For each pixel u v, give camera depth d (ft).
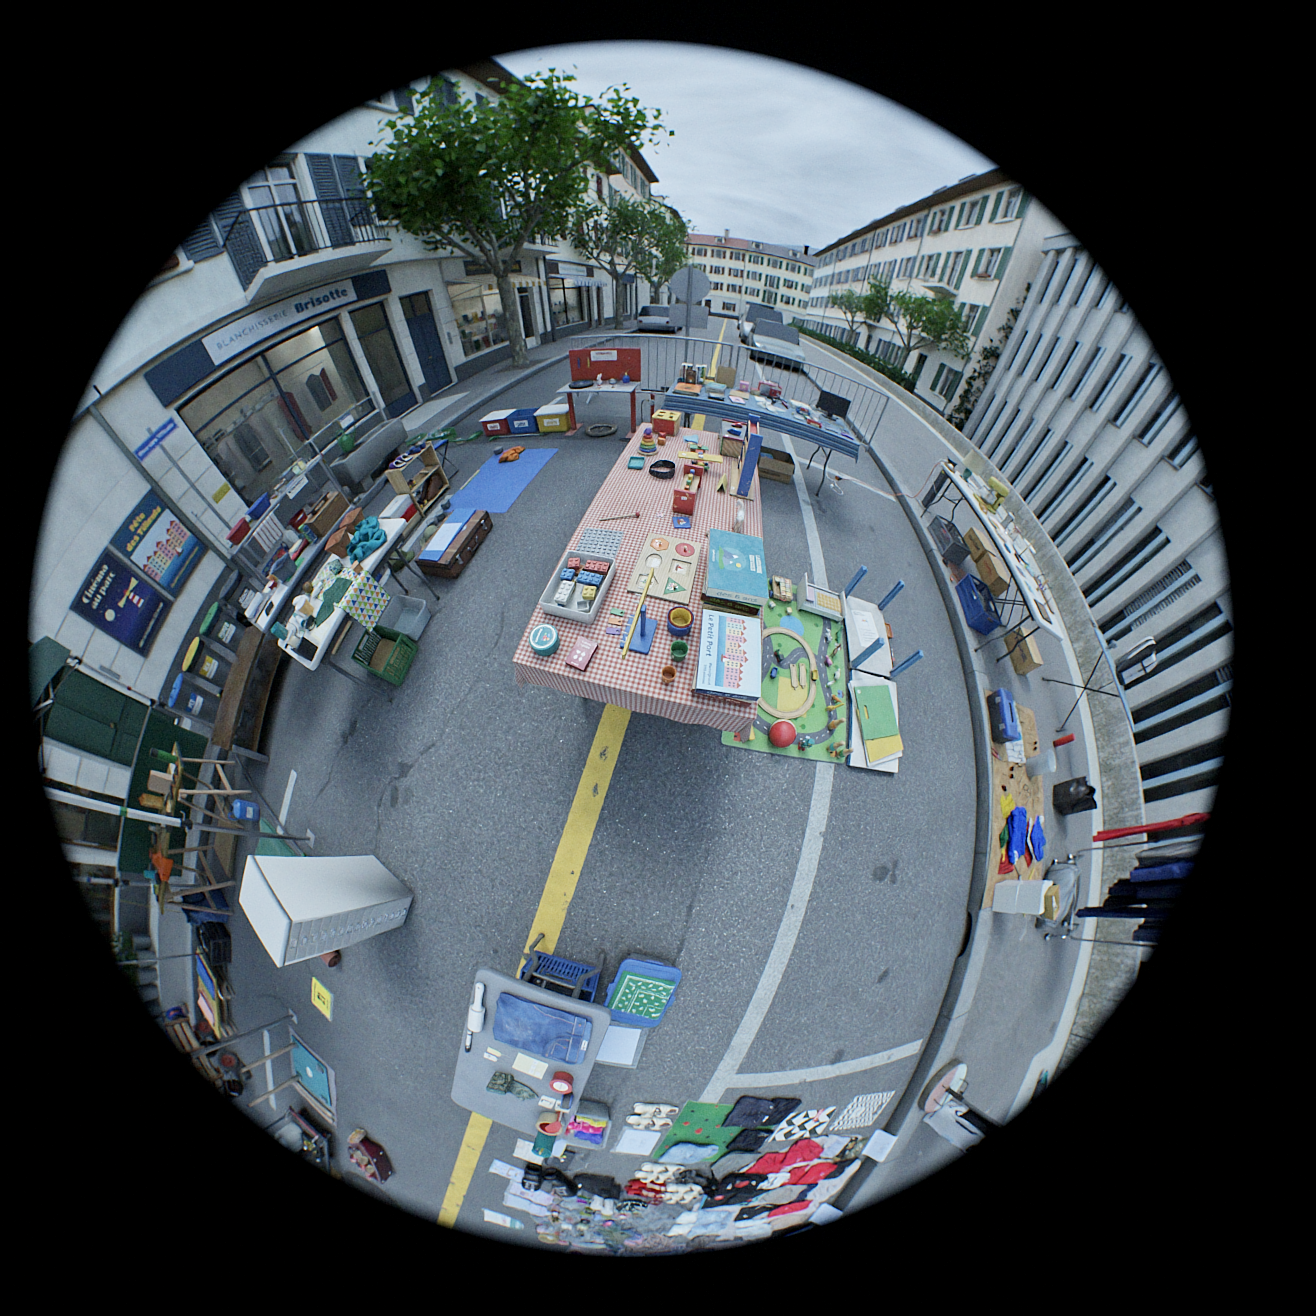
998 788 3.442
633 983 2.789
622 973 2.885
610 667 3.073
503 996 1.668
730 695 2.676
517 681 3.457
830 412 6.850
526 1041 1.367
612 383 8.635
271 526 5.274
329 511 4.759
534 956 2.737
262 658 5.357
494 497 8.426
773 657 5.748
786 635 5.972
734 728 3.127
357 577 3.980
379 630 5.835
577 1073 1.181
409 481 7.459
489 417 10.383
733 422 5.120
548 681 3.341
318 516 4.481
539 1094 0.932
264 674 5.089
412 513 7.797
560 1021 1.560
